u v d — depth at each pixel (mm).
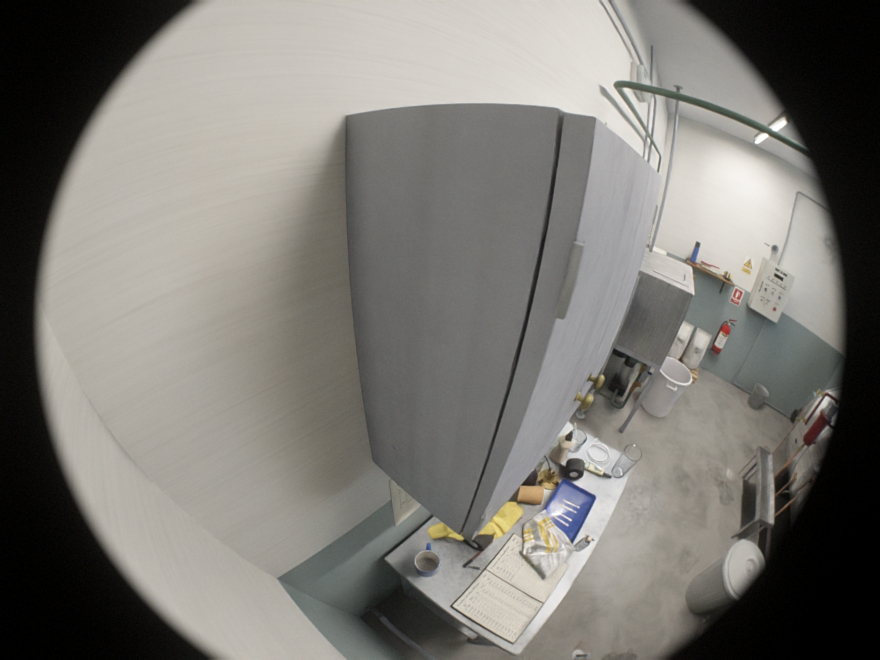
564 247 174
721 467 1872
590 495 1019
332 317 359
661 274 1838
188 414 246
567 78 520
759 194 1942
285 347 322
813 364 1793
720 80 978
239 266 247
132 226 150
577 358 343
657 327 1893
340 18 187
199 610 120
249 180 219
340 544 604
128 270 160
